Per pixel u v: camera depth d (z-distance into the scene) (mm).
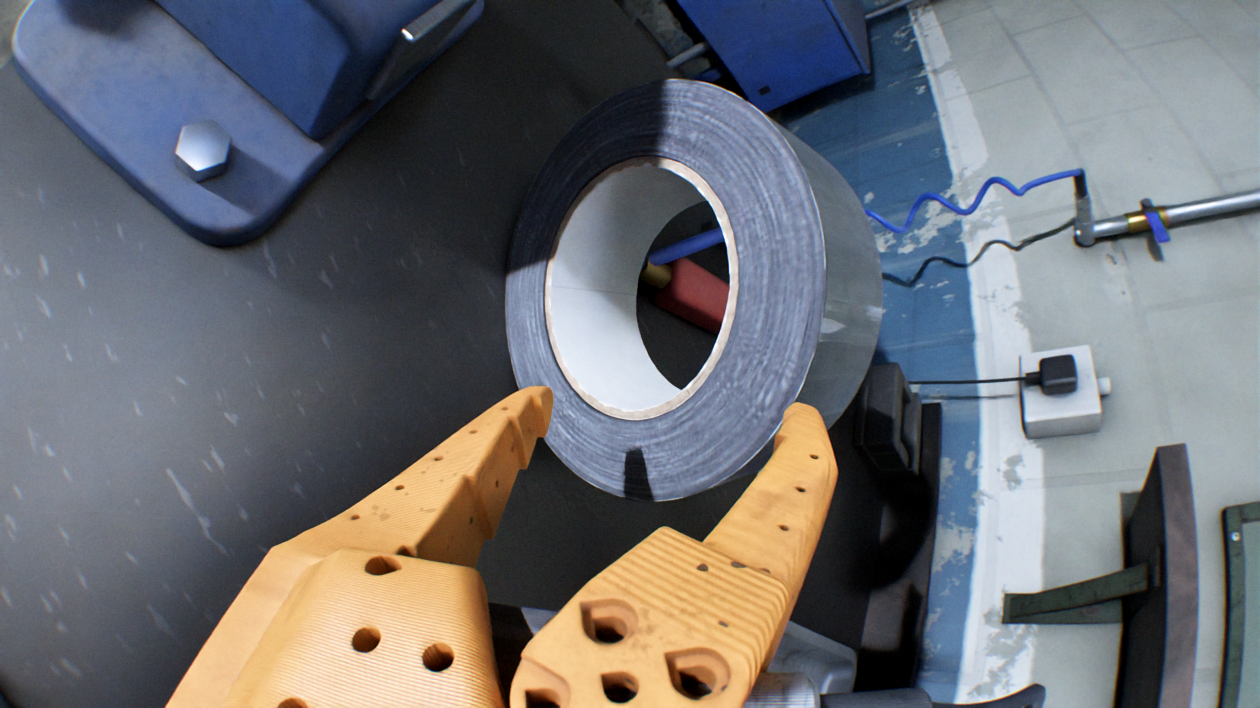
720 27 968
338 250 157
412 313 175
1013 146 654
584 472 172
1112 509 343
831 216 118
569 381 179
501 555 187
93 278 98
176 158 104
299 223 148
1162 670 161
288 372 141
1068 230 521
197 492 116
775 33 938
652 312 269
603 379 184
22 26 60
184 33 106
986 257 601
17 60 63
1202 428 299
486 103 209
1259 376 259
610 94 271
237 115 121
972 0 947
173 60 104
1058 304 490
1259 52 293
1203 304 340
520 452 109
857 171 895
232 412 127
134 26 92
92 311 98
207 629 109
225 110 118
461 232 194
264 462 132
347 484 150
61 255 90
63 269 91
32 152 79
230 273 130
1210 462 280
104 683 80
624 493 158
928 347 599
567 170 175
